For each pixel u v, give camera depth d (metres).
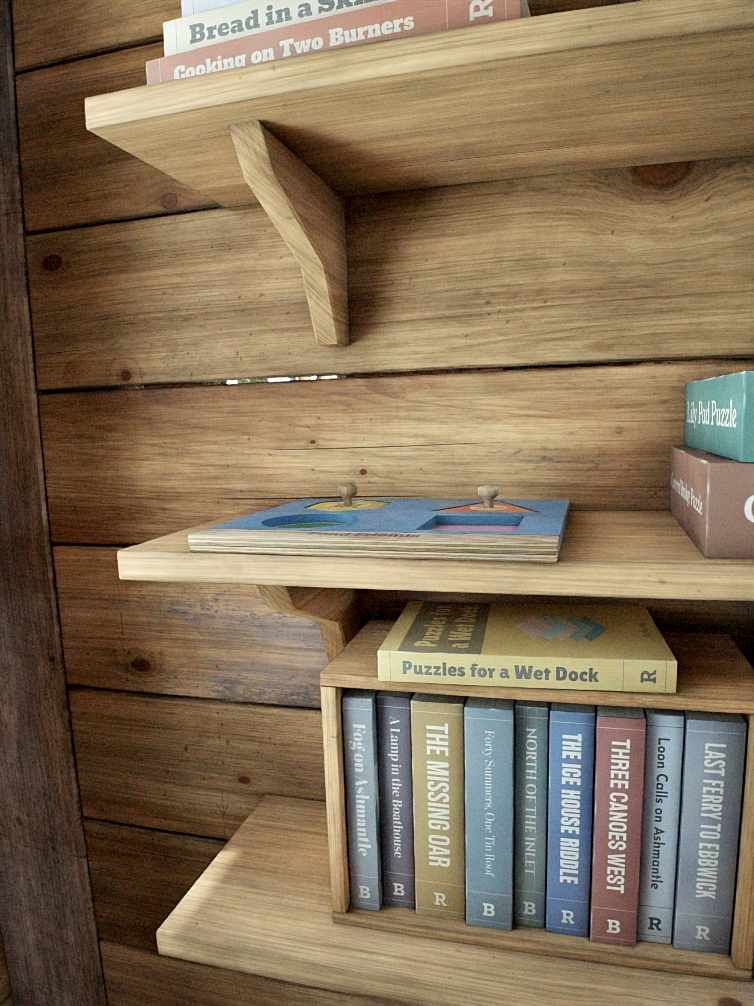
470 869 0.501
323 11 0.418
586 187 0.561
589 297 0.573
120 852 0.788
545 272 0.579
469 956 0.491
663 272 0.556
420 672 0.474
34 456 0.737
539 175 0.569
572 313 0.578
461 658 0.467
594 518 0.553
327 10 0.418
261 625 0.697
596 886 0.478
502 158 0.525
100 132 0.448
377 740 0.515
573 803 0.478
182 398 0.684
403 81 0.395
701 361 3.011
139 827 0.780
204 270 0.658
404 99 0.419
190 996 0.794
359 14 0.404
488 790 0.488
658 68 0.383
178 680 0.733
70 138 0.676
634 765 0.459
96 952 0.821
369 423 0.638
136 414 0.700
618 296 0.567
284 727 0.708
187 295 0.667
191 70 0.445
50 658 0.770
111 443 0.712
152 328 0.681
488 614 0.555
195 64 0.443
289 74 0.403
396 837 0.522
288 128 0.457
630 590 0.395
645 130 0.474
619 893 0.474
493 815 0.490
